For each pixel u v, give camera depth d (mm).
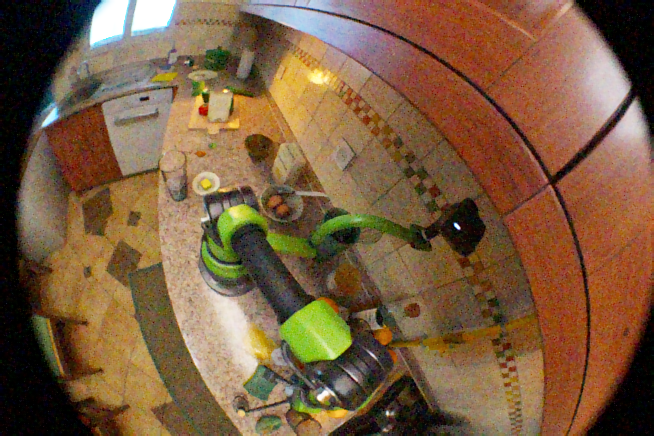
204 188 489
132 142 706
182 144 519
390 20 84
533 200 62
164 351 635
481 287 344
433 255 435
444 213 279
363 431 333
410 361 529
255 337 388
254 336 389
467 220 255
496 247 307
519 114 55
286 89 780
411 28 77
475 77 65
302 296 165
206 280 359
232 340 354
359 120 513
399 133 430
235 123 693
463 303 382
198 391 618
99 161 527
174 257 367
